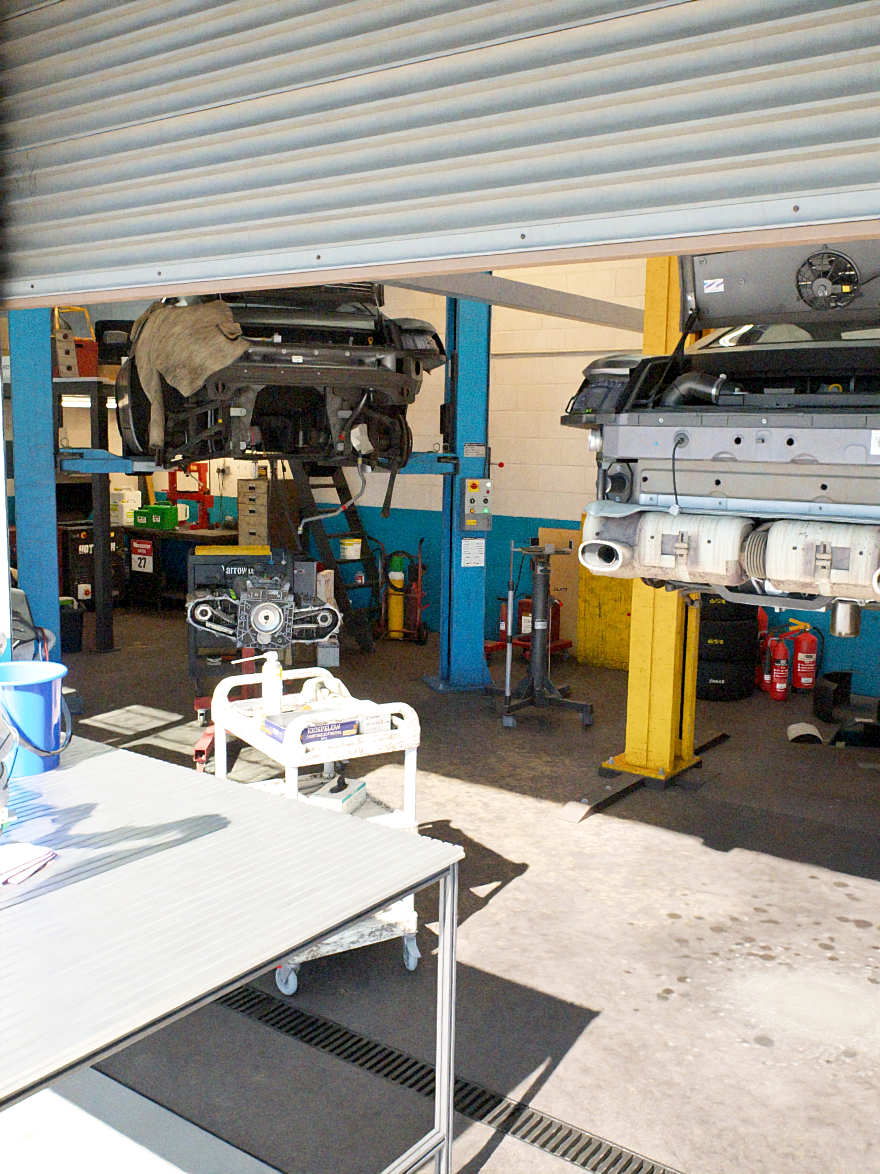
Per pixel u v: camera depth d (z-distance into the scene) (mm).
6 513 3863
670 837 5115
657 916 4273
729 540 3132
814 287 3393
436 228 2640
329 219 2840
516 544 9598
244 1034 3389
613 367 3523
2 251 3660
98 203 3373
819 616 8124
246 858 2434
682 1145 2898
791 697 7914
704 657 7733
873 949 4030
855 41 2062
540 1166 2804
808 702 7774
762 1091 3143
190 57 3074
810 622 8168
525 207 2512
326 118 2803
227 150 3036
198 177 3105
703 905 4381
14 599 4839
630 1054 3319
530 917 4244
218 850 2474
